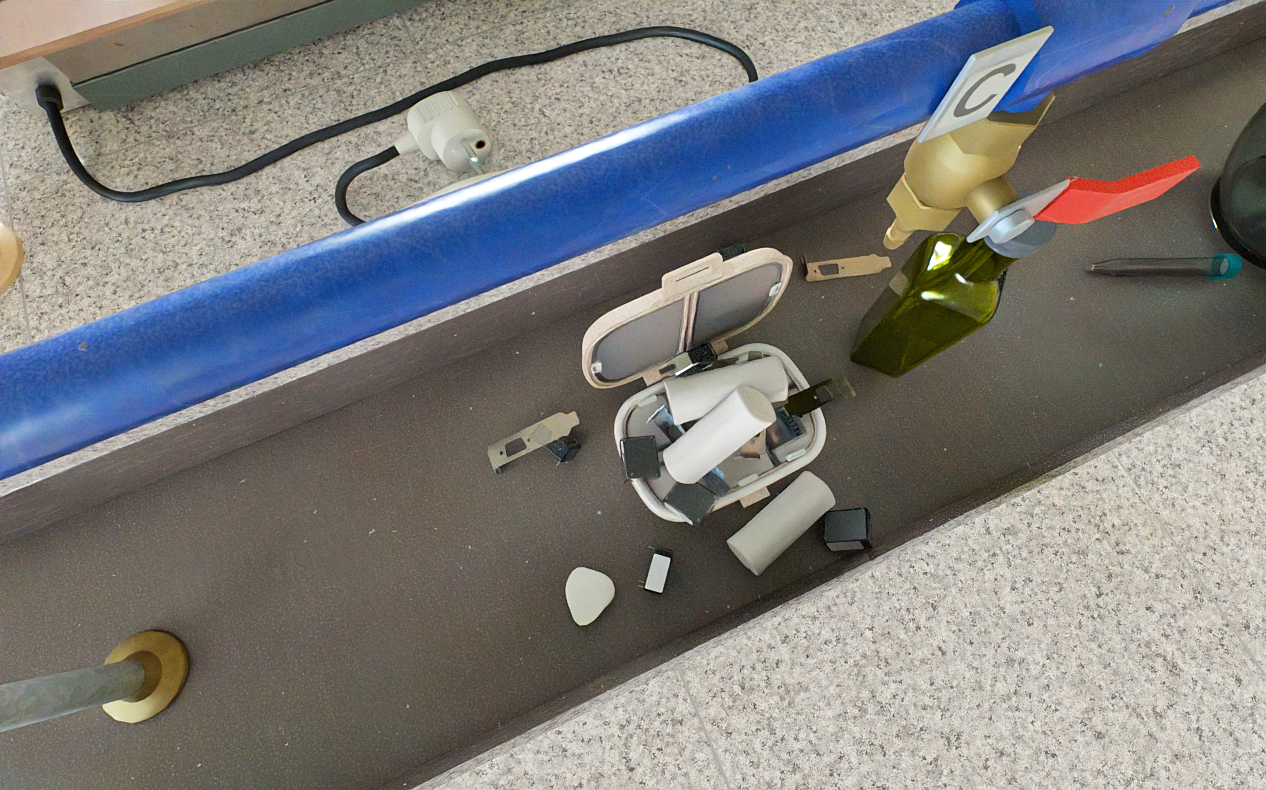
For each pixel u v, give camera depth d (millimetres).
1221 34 522
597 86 421
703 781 295
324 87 418
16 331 361
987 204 174
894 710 306
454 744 387
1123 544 332
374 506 431
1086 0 122
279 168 398
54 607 408
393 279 107
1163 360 473
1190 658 315
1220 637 318
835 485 440
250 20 392
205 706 391
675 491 405
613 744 300
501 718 391
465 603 412
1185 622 320
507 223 109
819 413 434
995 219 171
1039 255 499
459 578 417
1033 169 525
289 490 433
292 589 413
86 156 398
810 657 313
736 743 301
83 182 384
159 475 425
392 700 394
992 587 324
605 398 457
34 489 372
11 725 305
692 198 120
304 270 104
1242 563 330
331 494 433
